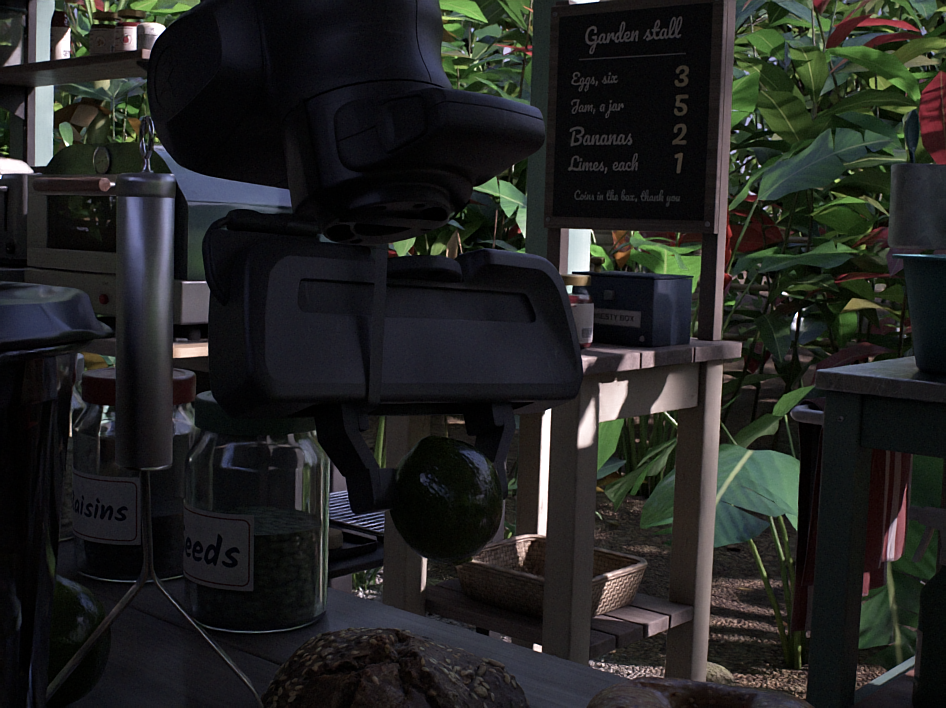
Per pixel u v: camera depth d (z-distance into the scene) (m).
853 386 1.459
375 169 0.588
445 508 0.566
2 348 0.304
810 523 1.585
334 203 0.599
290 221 0.583
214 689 0.593
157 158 2.215
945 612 1.476
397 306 0.598
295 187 0.612
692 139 2.045
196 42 0.653
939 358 1.468
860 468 1.484
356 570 2.116
